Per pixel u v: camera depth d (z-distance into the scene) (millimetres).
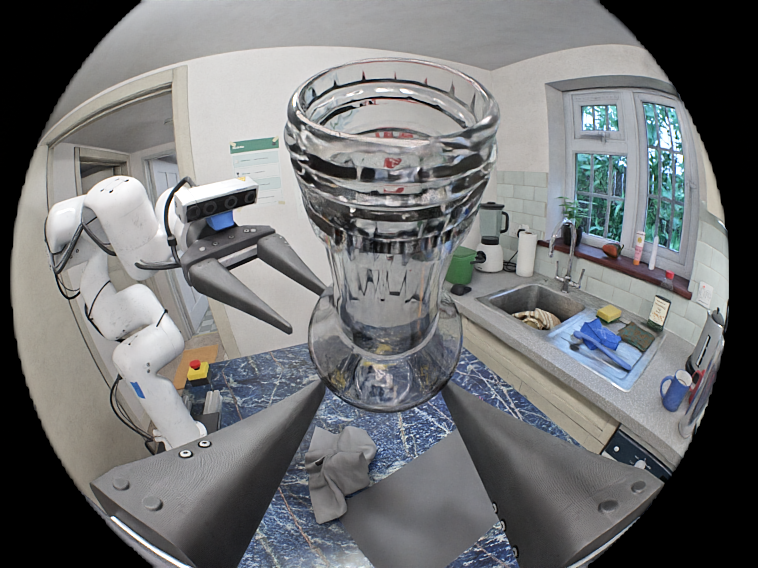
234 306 221
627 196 902
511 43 870
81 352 866
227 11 533
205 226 263
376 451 579
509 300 1203
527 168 1275
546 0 453
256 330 1274
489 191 1518
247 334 1263
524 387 883
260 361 944
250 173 1046
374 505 445
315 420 682
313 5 622
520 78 1103
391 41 956
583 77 783
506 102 1254
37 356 498
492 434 69
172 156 2678
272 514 422
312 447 572
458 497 439
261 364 927
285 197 1135
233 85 891
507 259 1580
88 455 623
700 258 504
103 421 871
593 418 602
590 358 689
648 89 564
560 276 1229
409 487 478
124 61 524
